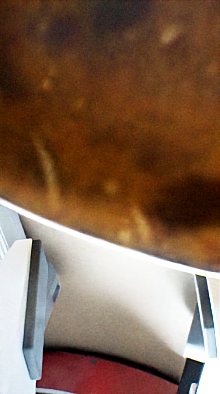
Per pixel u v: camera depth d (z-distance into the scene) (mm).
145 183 146
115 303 331
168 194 145
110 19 153
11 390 139
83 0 152
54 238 298
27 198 139
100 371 375
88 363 377
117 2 153
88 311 346
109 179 146
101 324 354
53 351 389
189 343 214
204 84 153
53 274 313
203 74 153
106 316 345
